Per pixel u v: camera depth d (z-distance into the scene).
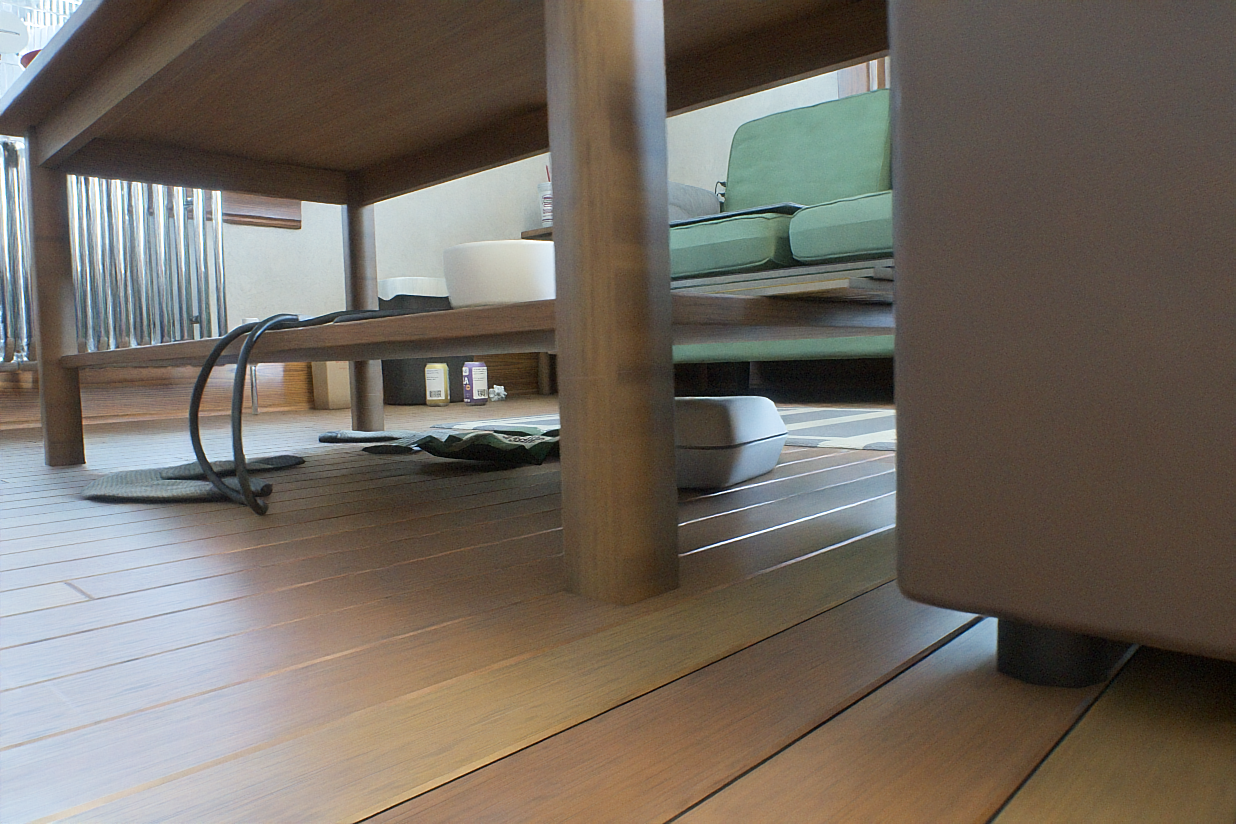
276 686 0.290
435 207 2.832
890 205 1.666
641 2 0.374
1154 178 0.216
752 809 0.202
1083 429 0.233
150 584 0.438
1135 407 0.223
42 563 0.494
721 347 1.990
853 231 1.720
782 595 0.384
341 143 1.182
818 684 0.278
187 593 0.418
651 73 0.380
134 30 0.762
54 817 0.206
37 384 2.001
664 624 0.348
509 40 0.828
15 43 1.925
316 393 2.448
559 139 0.383
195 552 0.515
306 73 0.897
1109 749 0.223
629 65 0.370
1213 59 0.205
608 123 0.361
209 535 0.569
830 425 1.244
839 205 1.743
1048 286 0.237
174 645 0.338
